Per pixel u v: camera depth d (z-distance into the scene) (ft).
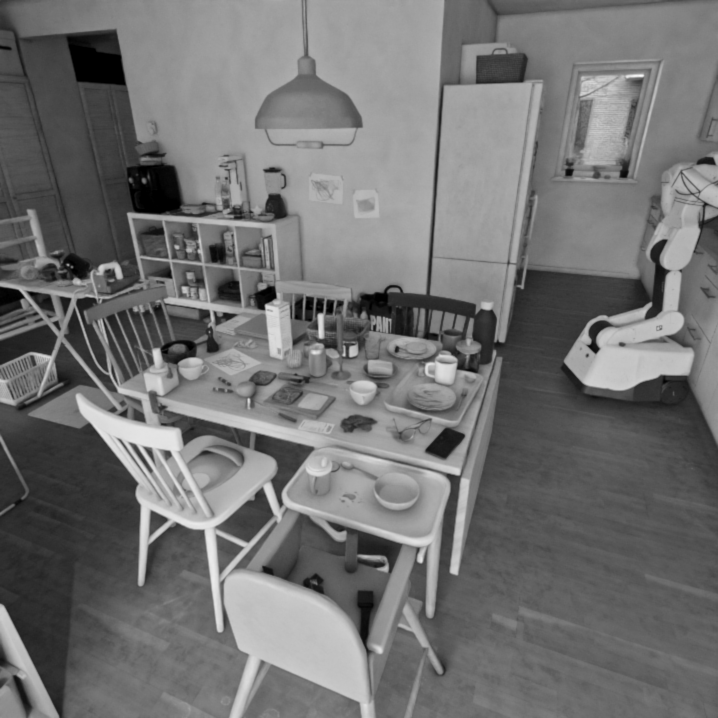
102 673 5.178
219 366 6.391
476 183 11.093
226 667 5.225
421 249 12.065
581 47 15.521
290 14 10.937
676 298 9.510
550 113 16.579
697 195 7.554
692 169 7.662
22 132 14.468
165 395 5.730
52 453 8.636
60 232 16.106
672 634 5.520
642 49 14.980
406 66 10.489
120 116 17.559
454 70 11.532
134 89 13.240
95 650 5.404
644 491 7.640
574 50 15.620
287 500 4.208
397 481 4.409
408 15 10.078
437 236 11.942
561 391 10.465
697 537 6.794
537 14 15.593
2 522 7.150
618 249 17.524
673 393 9.766
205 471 5.888
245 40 11.557
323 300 13.628
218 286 13.984
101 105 16.774
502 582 6.158
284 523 4.073
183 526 7.052
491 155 10.734
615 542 6.725
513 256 11.457
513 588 6.078
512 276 11.660
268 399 5.542
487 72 10.421
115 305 7.486
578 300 15.704
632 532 6.885
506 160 10.663
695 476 7.951
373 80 10.856
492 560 6.466
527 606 5.852
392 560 6.479
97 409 4.584
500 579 6.198
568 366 10.684
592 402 10.049
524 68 10.713
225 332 7.420
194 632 5.586
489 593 6.016
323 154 11.999
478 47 11.742
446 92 10.551
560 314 14.590
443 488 4.403
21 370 11.549
